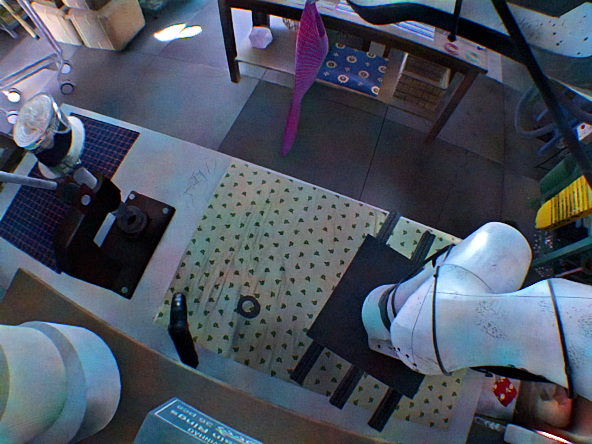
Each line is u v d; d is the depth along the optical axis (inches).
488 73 90.26
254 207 33.03
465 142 78.37
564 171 63.37
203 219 32.36
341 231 32.30
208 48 88.96
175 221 32.20
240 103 80.46
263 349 27.75
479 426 38.15
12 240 30.38
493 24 6.20
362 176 73.12
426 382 26.76
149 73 84.79
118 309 28.50
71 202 19.79
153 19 95.74
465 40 53.69
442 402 25.99
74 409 8.94
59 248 20.83
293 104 28.11
